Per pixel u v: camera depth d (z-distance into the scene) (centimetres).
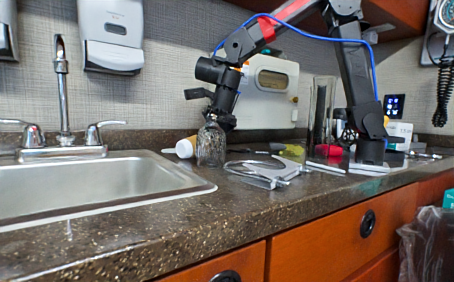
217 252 26.2
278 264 34.5
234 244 27.5
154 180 51.9
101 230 23.0
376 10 84.9
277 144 68.0
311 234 38.4
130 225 24.2
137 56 57.8
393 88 118.2
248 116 79.7
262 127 84.1
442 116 92.9
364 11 86.0
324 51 118.0
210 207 29.6
